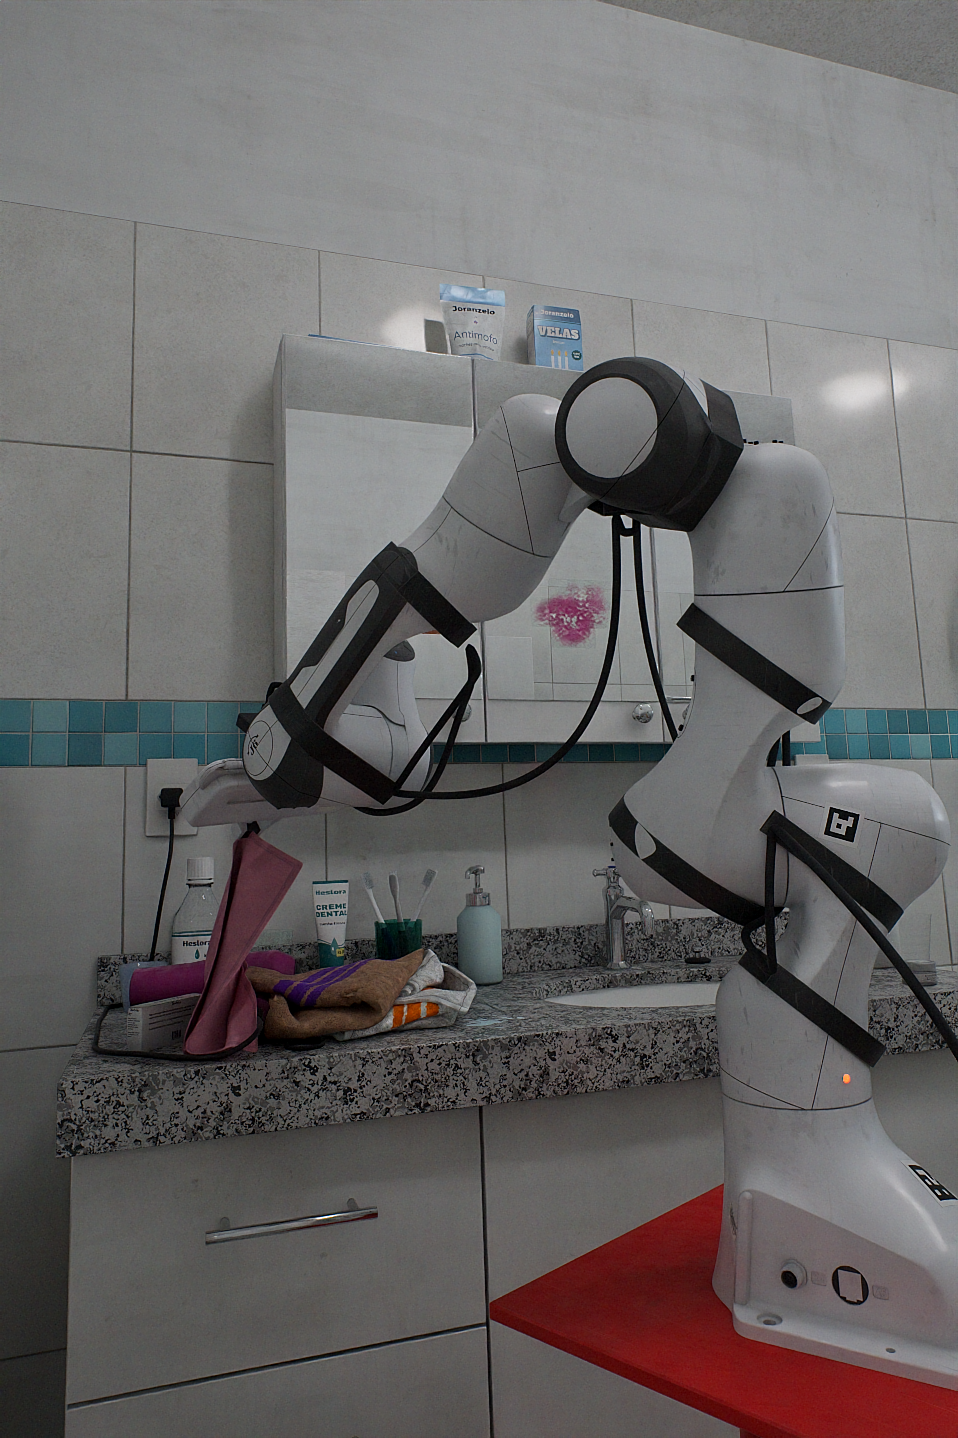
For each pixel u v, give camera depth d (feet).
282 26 5.735
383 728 2.915
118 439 5.053
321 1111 3.248
